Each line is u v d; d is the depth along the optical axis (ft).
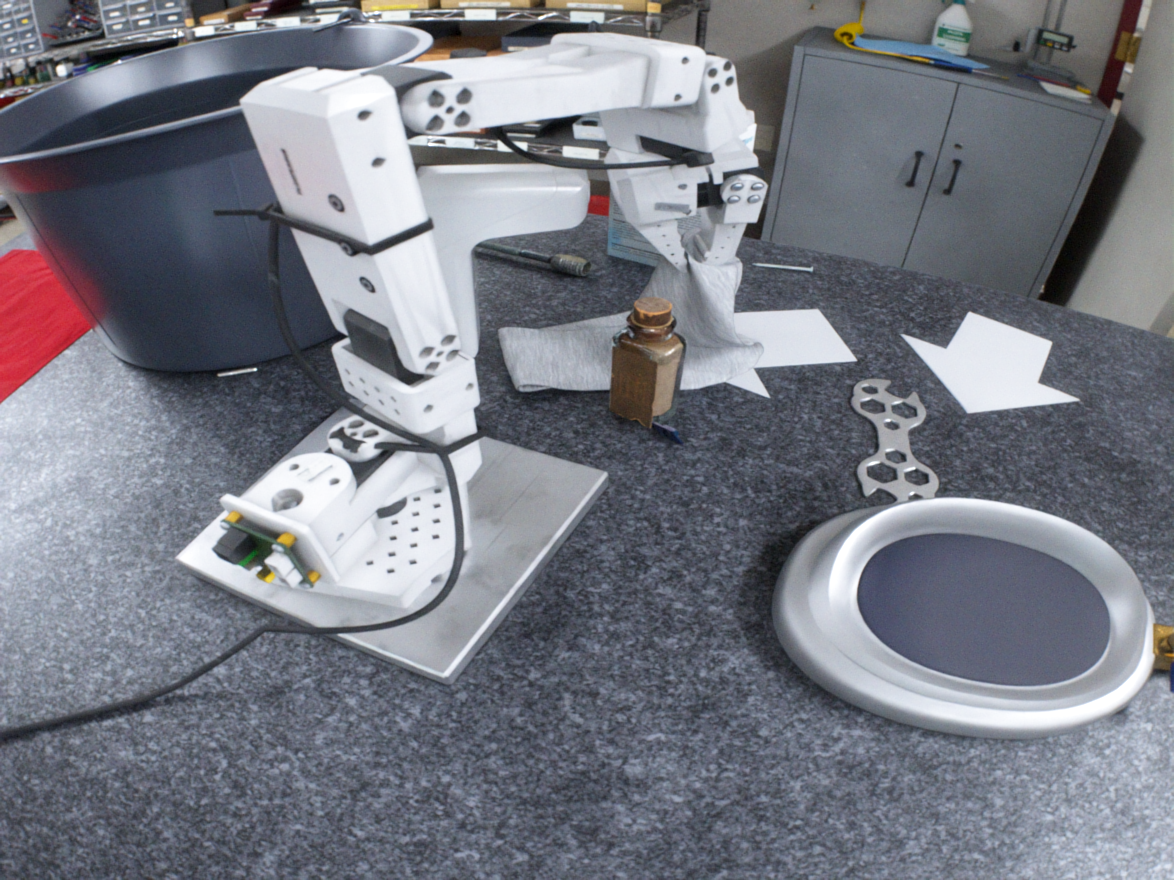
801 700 1.080
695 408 1.538
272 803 0.933
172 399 1.550
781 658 1.135
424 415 1.018
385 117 0.650
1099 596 1.115
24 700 1.010
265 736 1.014
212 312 1.449
